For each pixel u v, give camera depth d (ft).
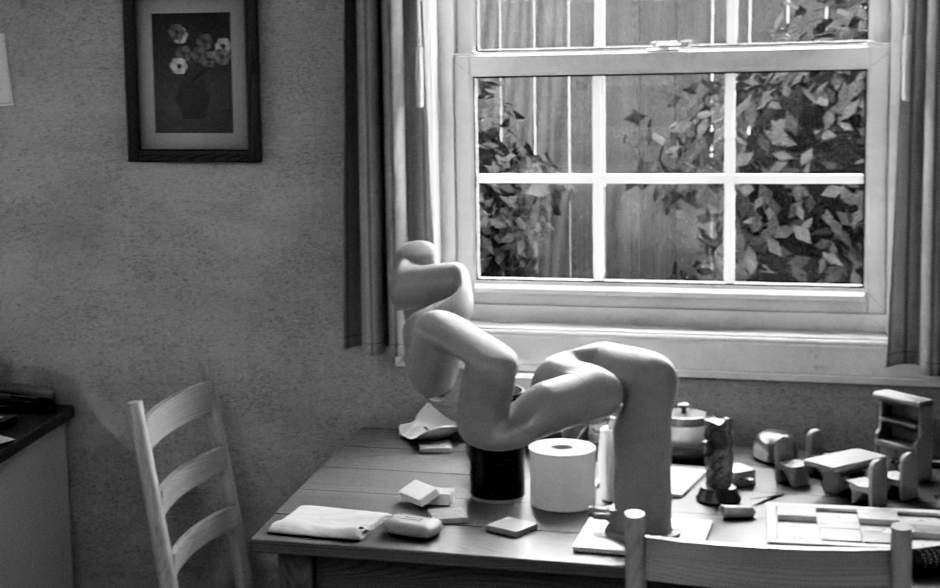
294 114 14.071
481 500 12.119
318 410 14.374
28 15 14.615
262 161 14.206
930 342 12.411
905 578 9.559
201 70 14.220
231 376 14.552
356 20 13.636
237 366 14.524
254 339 14.446
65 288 14.875
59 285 14.888
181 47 14.241
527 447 13.273
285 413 14.461
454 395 14.022
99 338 14.851
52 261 14.874
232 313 14.470
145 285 14.659
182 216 14.475
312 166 14.090
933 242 12.317
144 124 14.430
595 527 11.440
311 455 14.448
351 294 13.869
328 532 11.530
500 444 10.736
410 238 13.691
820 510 11.662
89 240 14.748
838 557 9.610
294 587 11.668
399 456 13.203
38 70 14.660
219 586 14.857
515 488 12.080
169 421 13.090
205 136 14.291
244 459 14.625
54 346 14.983
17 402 15.162
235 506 13.654
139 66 14.370
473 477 12.159
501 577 11.309
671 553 9.832
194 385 13.460
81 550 15.187
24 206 14.876
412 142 13.623
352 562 11.590
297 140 14.095
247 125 14.122
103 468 15.014
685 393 13.494
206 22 14.150
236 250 14.380
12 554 14.077
